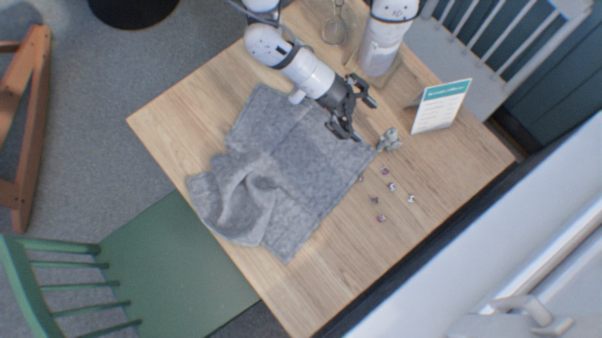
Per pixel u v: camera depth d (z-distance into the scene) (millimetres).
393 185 1211
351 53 1313
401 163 1227
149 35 2159
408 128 1253
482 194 1967
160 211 1477
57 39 2151
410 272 1535
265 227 1149
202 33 2164
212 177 1209
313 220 1172
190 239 1454
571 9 1247
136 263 1433
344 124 1082
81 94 2077
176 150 1232
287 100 1261
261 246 1166
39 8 2194
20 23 2172
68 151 2005
